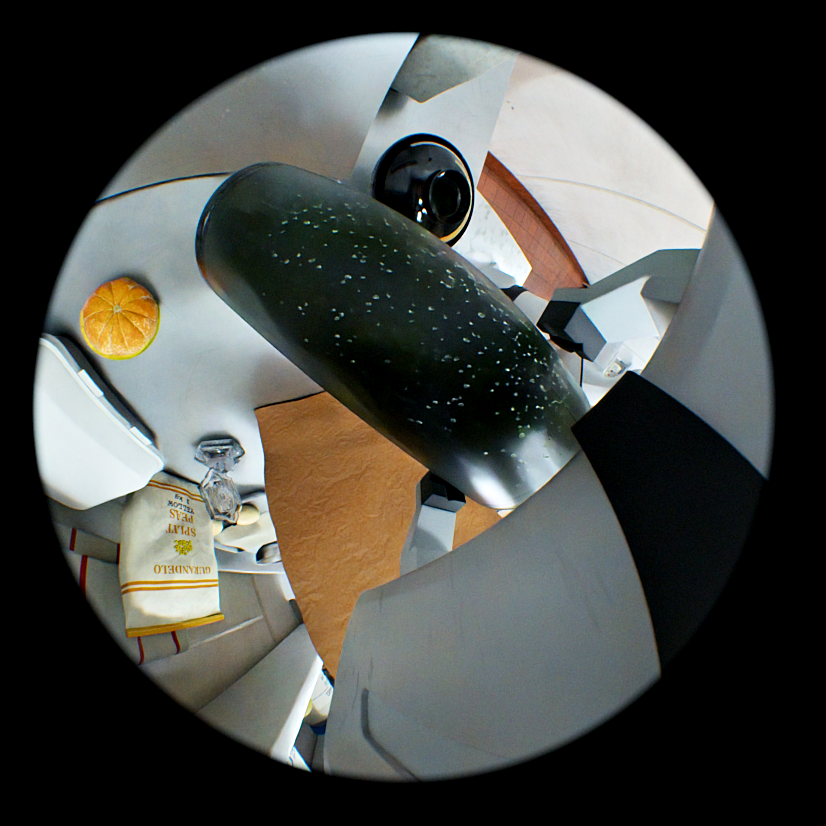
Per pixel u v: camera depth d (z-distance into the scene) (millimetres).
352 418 292
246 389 229
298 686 146
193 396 181
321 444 250
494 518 219
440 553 64
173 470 212
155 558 109
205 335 152
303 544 156
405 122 90
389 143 106
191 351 150
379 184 108
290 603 761
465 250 373
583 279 2411
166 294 99
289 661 258
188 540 178
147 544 111
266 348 211
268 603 569
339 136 74
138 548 96
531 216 1112
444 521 77
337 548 161
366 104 52
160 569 108
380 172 102
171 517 169
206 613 139
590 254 1256
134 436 114
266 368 229
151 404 142
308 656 278
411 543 68
